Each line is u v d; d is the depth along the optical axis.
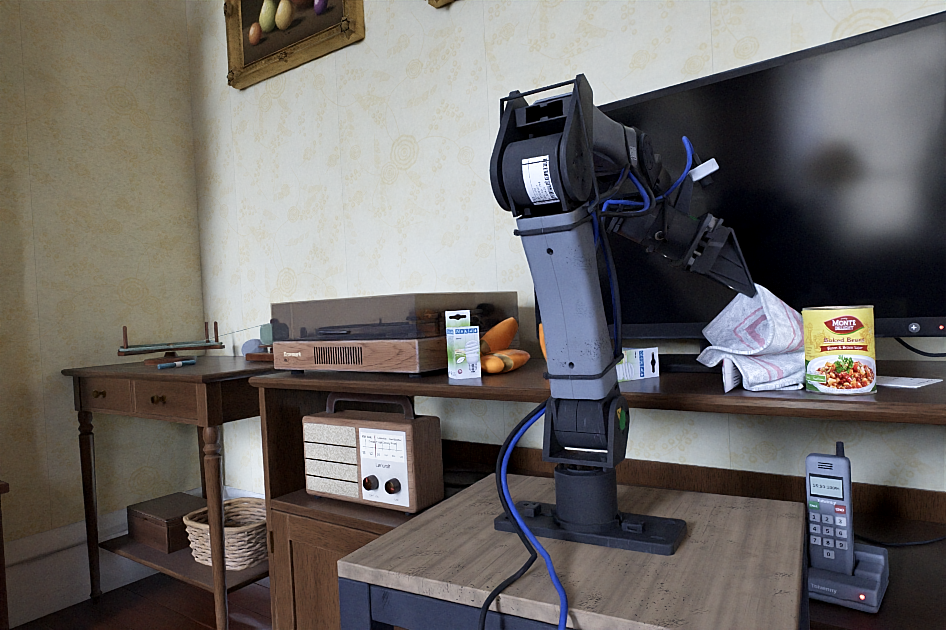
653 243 0.820
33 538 1.819
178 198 2.223
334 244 1.862
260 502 1.844
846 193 0.908
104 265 2.012
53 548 1.844
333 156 1.848
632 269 1.127
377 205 1.752
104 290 2.010
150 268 2.133
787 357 0.808
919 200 0.854
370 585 0.588
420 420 1.184
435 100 1.616
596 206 0.582
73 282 1.936
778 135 0.963
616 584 0.523
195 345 1.830
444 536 0.653
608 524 0.619
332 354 1.223
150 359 1.861
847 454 1.109
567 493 0.629
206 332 2.079
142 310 2.106
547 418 0.661
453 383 1.021
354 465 1.223
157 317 2.147
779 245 0.969
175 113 2.224
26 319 1.831
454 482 1.371
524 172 0.561
